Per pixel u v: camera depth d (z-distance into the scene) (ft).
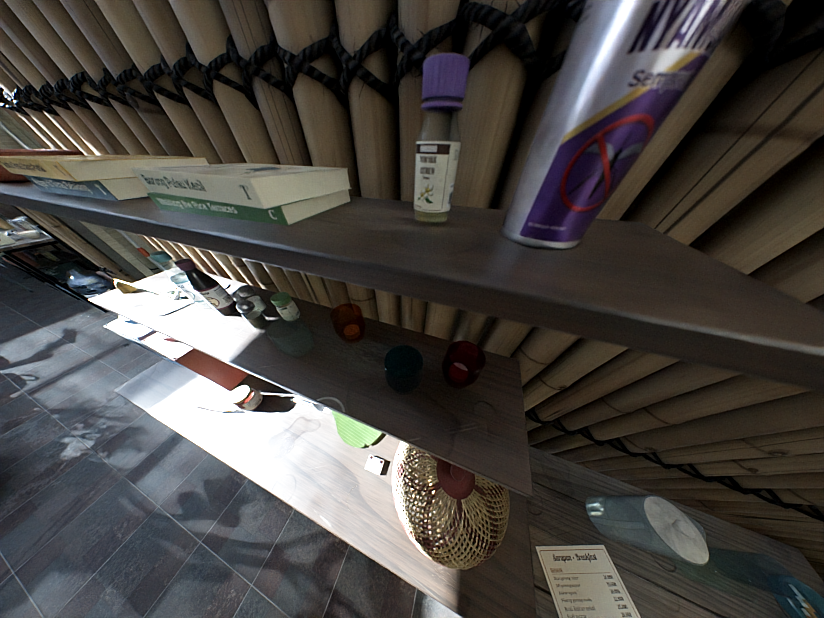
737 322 0.253
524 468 0.837
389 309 1.565
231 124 0.960
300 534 3.241
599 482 2.013
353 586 2.863
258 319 1.409
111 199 0.764
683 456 1.518
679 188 0.622
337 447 1.900
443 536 1.219
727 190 0.572
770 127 0.484
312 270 0.451
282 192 0.512
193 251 2.112
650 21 0.228
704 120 0.558
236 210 0.560
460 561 1.204
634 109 0.271
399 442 1.939
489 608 1.242
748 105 0.493
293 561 3.029
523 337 1.303
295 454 1.853
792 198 0.561
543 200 0.382
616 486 1.991
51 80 1.172
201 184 0.515
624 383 1.224
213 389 2.338
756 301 0.290
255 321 1.400
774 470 1.274
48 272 8.144
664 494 2.105
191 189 0.547
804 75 0.434
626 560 1.630
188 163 0.901
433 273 0.344
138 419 4.570
